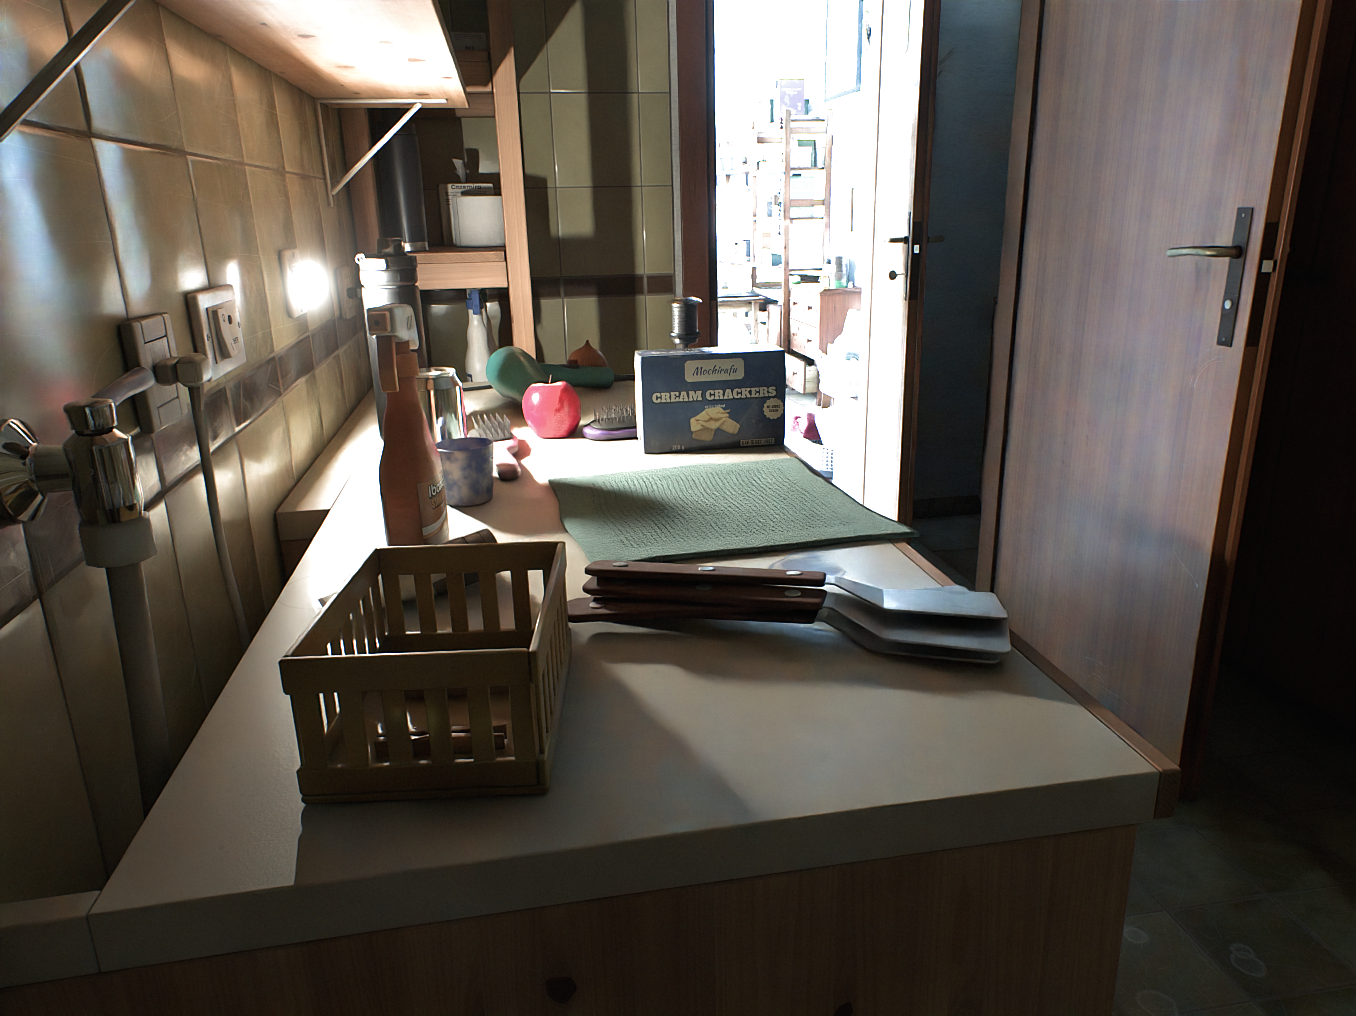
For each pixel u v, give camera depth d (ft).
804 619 2.247
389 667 1.577
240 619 2.533
